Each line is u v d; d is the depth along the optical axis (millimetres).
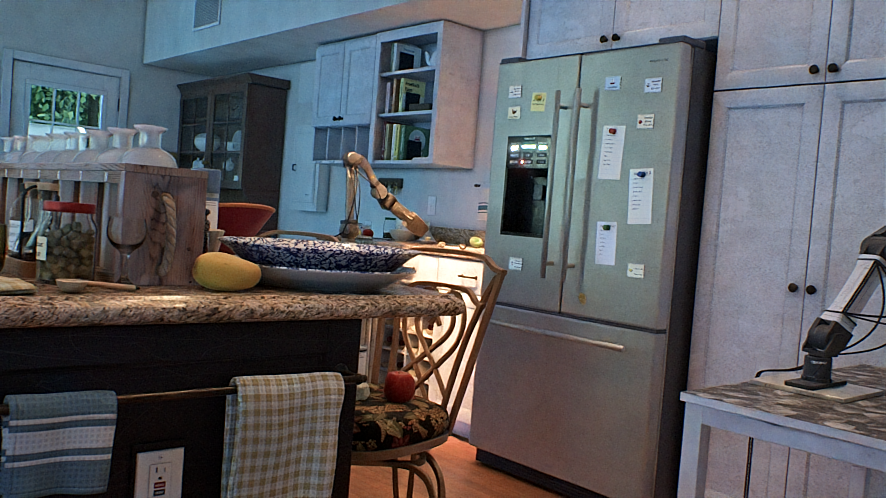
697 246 3018
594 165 3115
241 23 5639
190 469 1283
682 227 2941
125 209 1306
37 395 1062
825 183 2648
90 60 6670
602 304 3066
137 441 1223
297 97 6313
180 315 1207
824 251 2644
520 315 3376
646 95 2950
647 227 2928
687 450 1795
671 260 2912
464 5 4252
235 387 1248
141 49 6935
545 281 3280
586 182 3141
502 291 3458
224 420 1315
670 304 2940
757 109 2838
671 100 2871
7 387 1098
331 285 1462
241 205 1983
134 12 6872
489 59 4739
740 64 2891
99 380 1178
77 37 6590
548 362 3254
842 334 1934
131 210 1313
